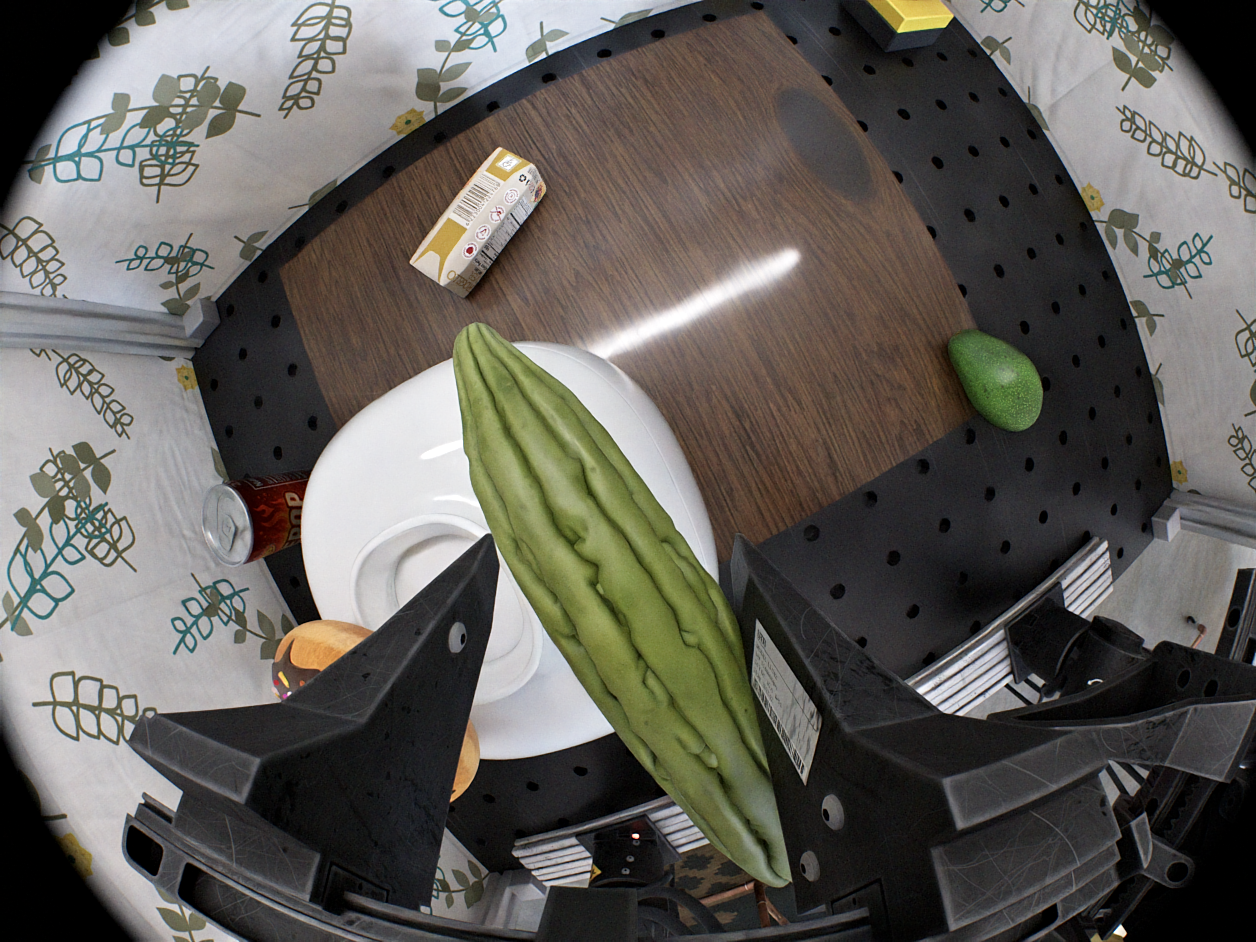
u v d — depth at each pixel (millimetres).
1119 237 279
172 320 303
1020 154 300
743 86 308
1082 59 187
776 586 90
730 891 1164
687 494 217
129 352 263
